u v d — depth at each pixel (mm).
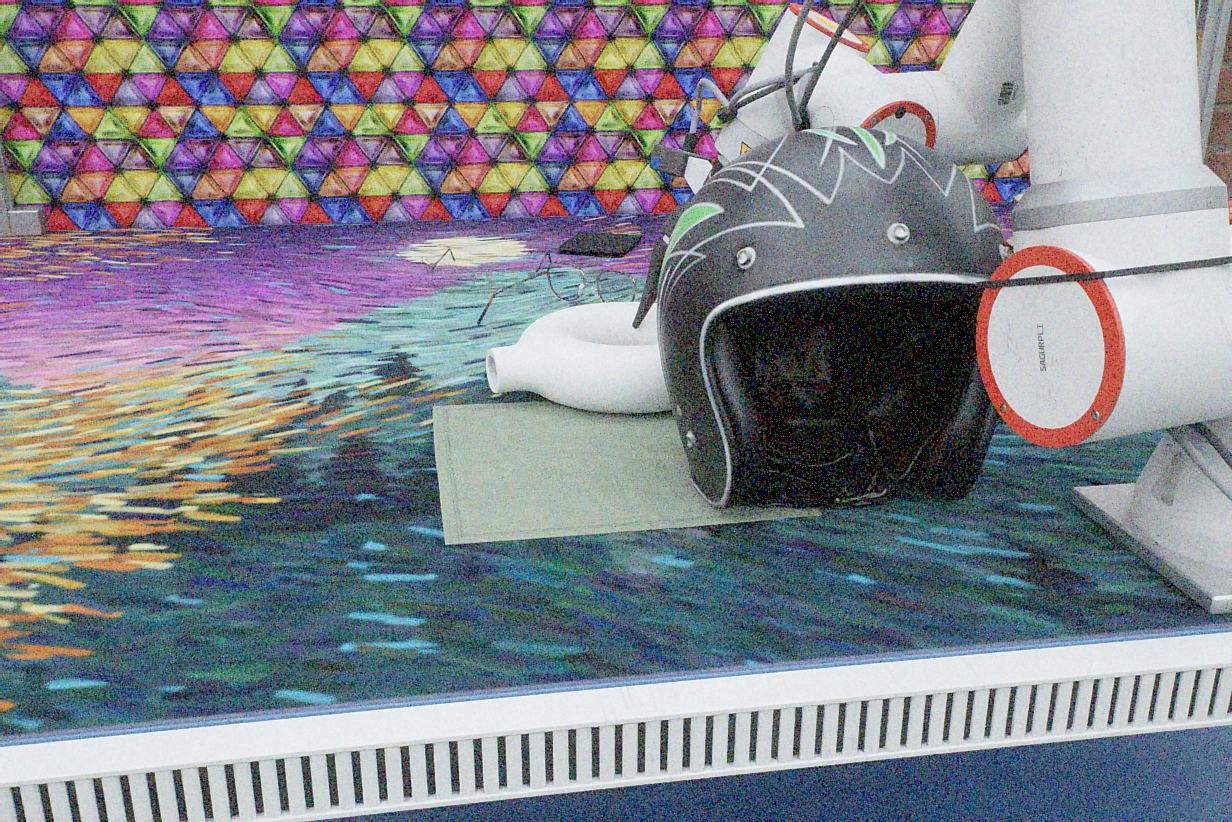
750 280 766
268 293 1444
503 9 1767
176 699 652
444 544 825
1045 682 680
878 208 747
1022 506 884
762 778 1445
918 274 736
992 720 687
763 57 1054
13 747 619
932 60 1900
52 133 1726
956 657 698
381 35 1752
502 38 1781
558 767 646
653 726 647
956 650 701
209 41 1717
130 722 633
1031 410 711
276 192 1804
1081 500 873
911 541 831
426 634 715
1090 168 671
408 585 771
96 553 812
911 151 789
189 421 1044
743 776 1449
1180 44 662
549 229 1794
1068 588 769
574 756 649
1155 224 654
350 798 631
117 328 1305
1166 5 656
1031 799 1413
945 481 858
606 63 1818
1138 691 697
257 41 1728
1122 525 826
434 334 1288
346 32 1743
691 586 770
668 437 1009
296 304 1399
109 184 1762
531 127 1833
